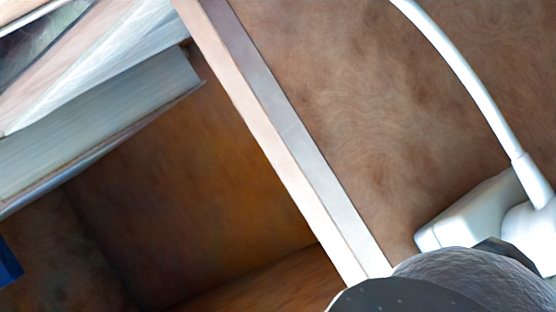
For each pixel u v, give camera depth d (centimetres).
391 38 66.5
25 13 56.7
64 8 66.5
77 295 157.4
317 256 118.1
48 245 157.0
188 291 150.1
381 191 64.2
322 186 64.1
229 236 138.7
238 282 135.6
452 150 66.8
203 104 130.5
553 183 69.5
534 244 60.7
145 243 151.6
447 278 13.9
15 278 134.3
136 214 149.8
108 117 107.1
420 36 67.4
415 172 65.4
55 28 68.3
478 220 61.7
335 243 65.6
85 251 159.1
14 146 103.3
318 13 64.7
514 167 60.8
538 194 60.4
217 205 137.4
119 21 77.6
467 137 67.4
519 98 69.6
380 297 10.6
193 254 145.4
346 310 10.4
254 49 62.7
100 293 158.8
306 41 64.0
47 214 157.8
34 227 156.7
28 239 156.0
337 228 65.0
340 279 98.1
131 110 108.1
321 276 105.2
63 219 158.7
